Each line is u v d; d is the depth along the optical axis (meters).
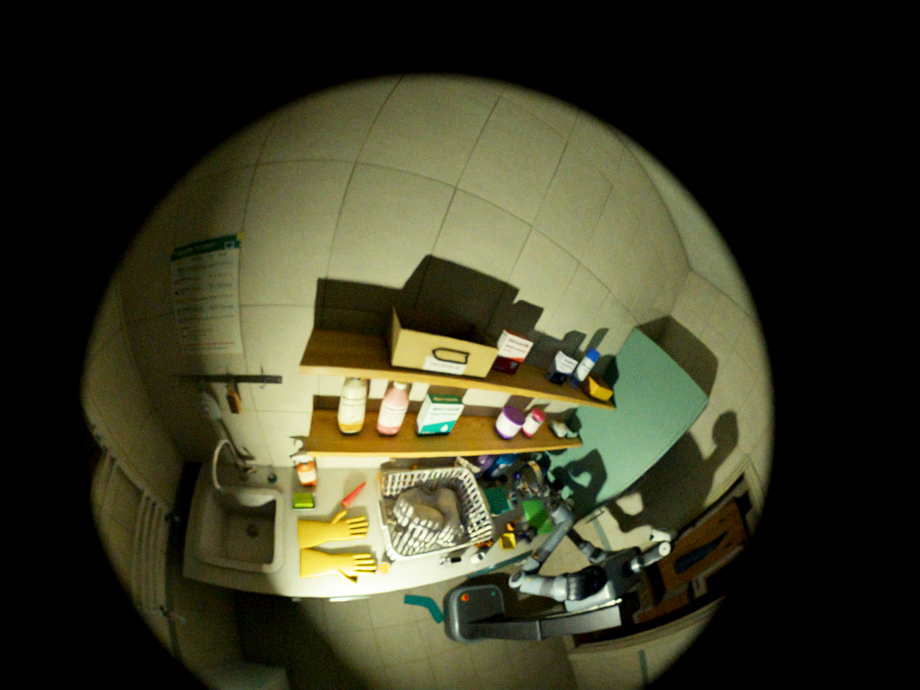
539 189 0.360
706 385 0.607
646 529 0.933
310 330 0.566
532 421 0.971
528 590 0.652
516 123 0.180
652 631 0.538
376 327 0.619
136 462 0.346
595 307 0.706
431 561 0.871
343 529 0.844
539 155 0.265
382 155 0.263
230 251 0.314
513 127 0.195
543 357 0.858
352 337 0.577
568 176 0.307
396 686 0.804
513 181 0.346
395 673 0.892
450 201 0.390
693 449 0.701
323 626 1.032
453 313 0.642
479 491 0.951
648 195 0.256
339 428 0.716
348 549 0.806
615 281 0.614
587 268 0.572
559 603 1.520
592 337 0.828
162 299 0.277
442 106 0.149
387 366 0.522
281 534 0.734
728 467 0.421
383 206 0.373
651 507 0.939
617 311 0.735
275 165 0.196
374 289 0.534
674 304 0.727
